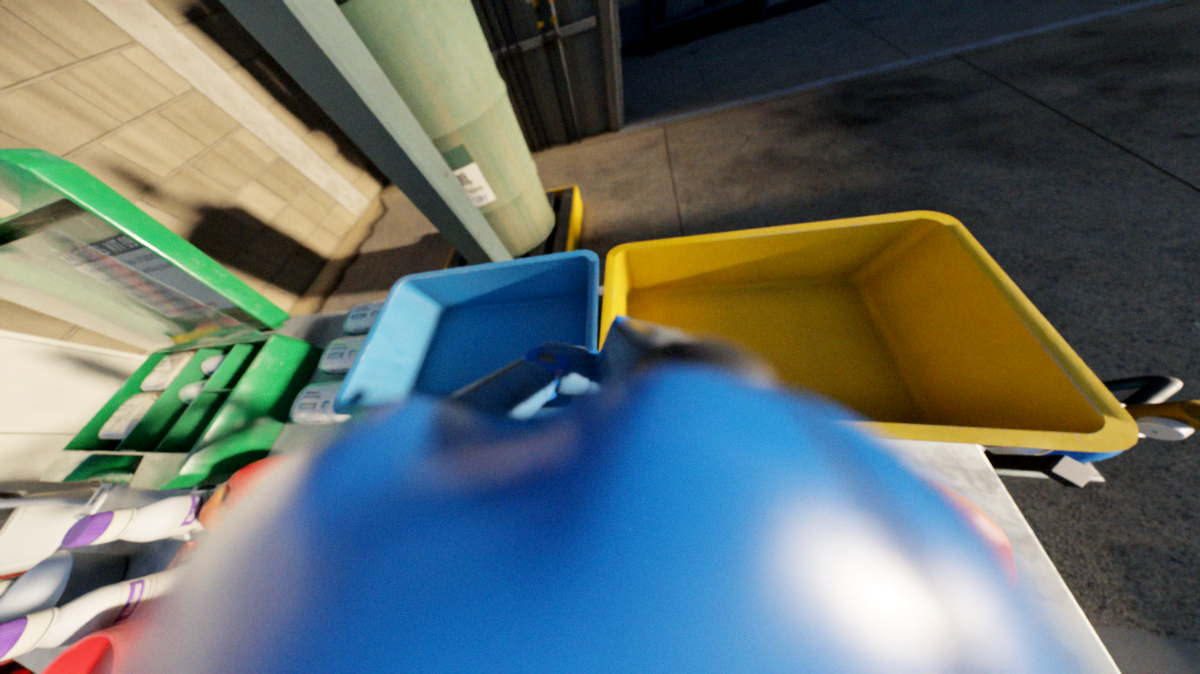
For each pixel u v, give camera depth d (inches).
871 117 57.07
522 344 14.04
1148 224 34.55
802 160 55.74
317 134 83.84
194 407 14.54
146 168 53.98
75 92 47.35
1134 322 30.11
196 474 12.32
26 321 42.80
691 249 10.89
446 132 32.52
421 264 71.46
